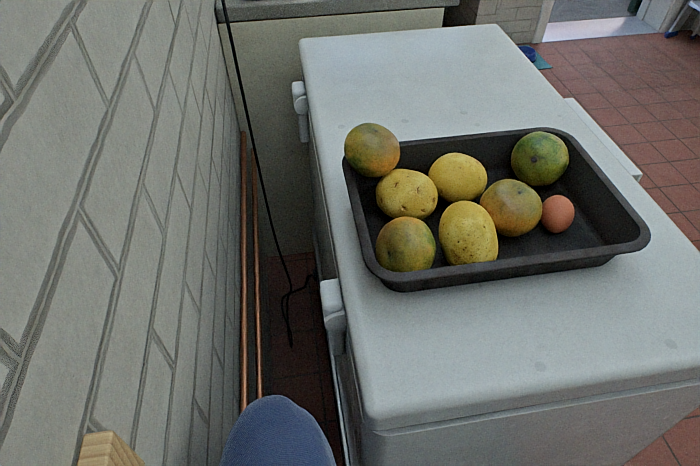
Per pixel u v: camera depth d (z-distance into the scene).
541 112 0.865
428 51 1.035
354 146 0.622
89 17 0.361
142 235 0.421
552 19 3.173
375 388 0.501
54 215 0.274
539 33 2.884
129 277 0.378
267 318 1.490
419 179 0.625
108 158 0.365
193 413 0.516
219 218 0.831
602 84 2.580
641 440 0.718
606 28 3.058
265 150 1.397
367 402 0.495
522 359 0.523
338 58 1.016
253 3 1.101
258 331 0.943
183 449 0.465
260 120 1.321
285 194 1.534
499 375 0.510
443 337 0.543
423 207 0.619
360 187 0.713
